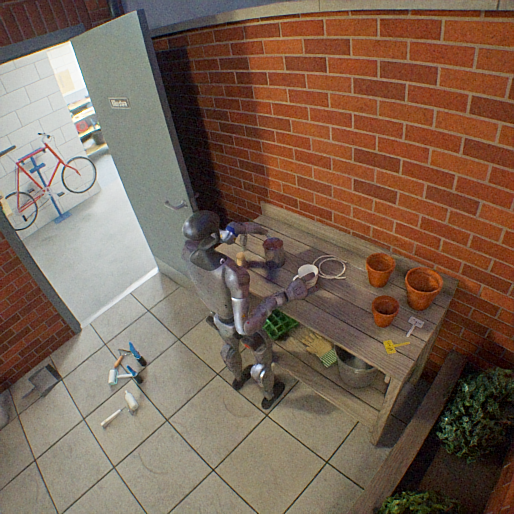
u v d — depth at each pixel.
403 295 1.424
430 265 1.417
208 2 2.264
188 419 1.944
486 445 1.241
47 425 1.973
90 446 1.846
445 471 1.208
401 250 1.499
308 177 1.658
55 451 1.827
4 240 1.897
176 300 2.735
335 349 1.655
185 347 2.366
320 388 1.762
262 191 1.982
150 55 1.327
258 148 1.783
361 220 1.569
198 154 2.237
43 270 3.371
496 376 1.034
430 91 0.991
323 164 1.533
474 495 1.114
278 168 1.769
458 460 1.231
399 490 1.190
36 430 1.947
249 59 1.444
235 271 1.214
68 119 3.866
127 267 3.166
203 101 1.862
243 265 1.700
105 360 2.357
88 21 1.726
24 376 2.309
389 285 1.481
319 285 1.455
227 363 1.904
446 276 1.347
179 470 1.704
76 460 1.777
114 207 4.165
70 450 1.829
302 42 1.212
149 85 1.443
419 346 1.223
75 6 1.632
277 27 1.235
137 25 1.232
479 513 1.060
